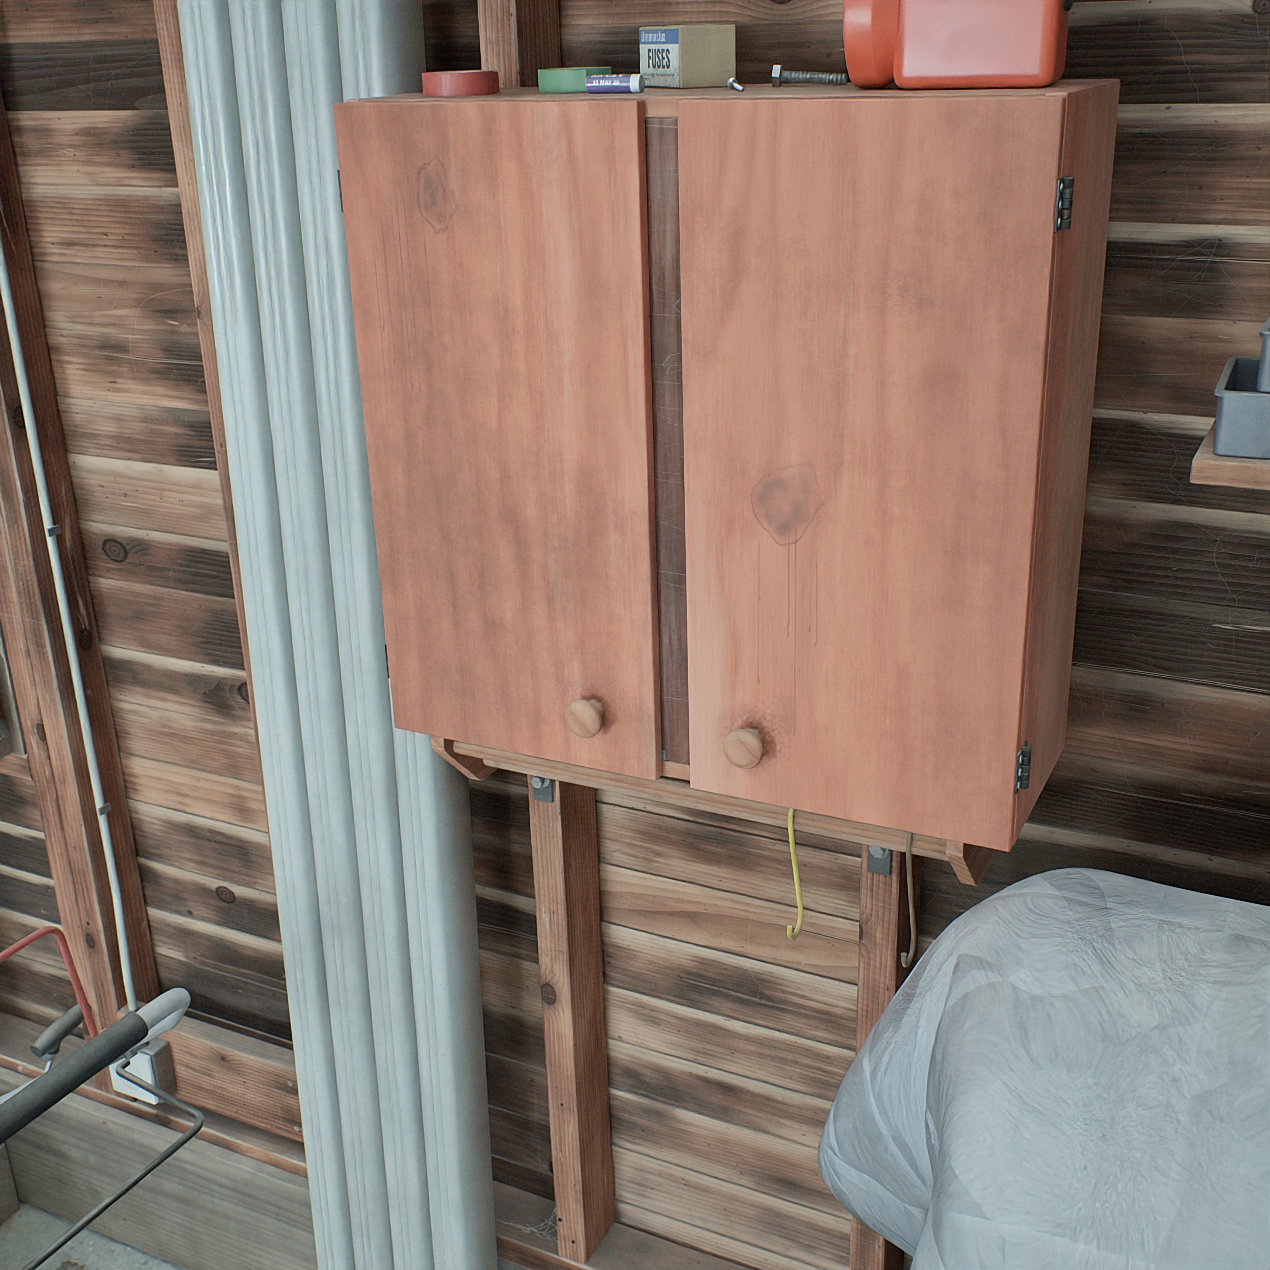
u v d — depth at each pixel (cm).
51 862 223.4
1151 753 151.7
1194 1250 99.1
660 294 125.0
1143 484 142.7
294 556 161.2
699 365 123.8
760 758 131.7
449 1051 174.8
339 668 165.7
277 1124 220.8
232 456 160.5
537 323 129.2
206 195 151.1
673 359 126.5
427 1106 179.1
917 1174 120.6
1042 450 115.4
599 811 185.5
